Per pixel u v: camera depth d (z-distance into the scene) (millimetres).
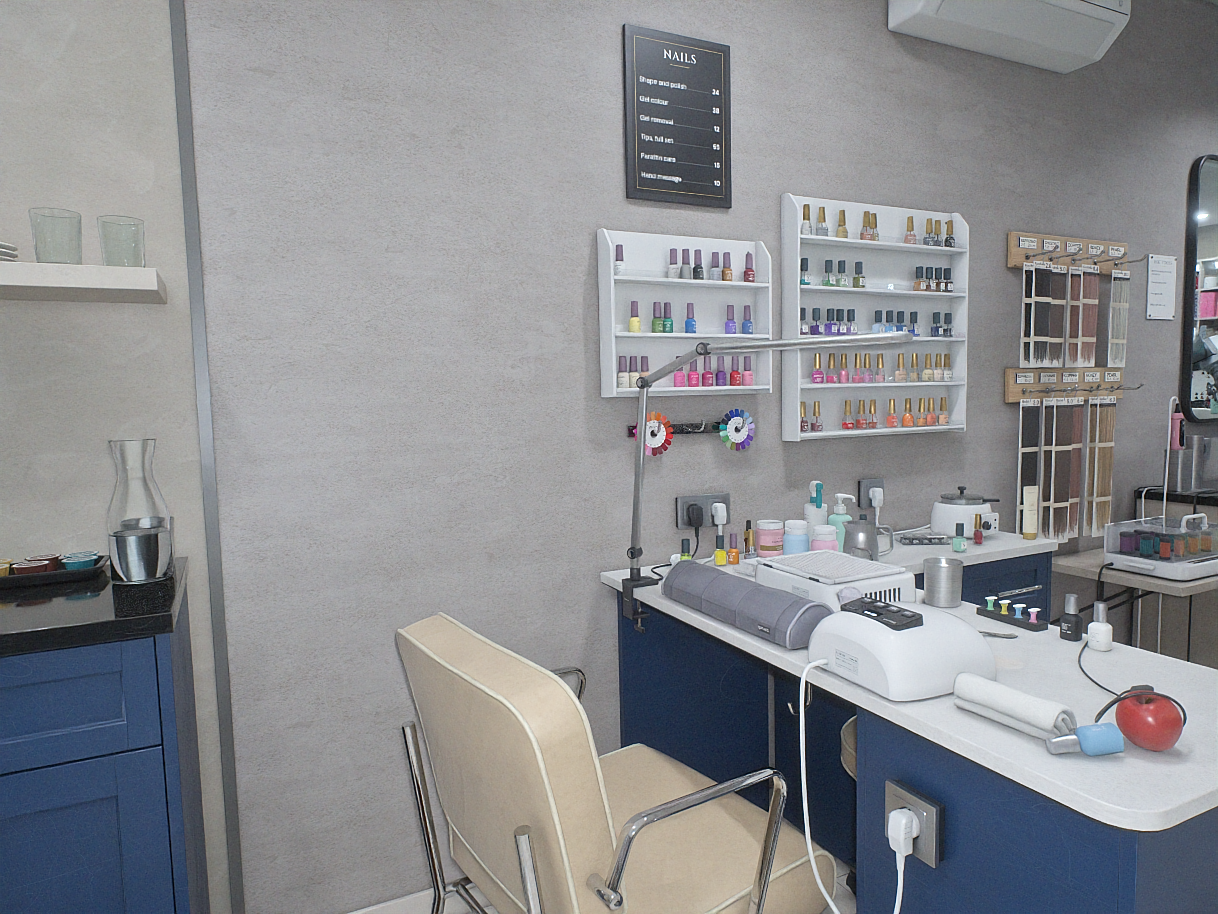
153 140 1425
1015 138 2434
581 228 1809
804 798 1163
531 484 1797
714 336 1908
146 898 1104
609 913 988
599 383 1856
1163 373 2867
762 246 1985
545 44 1741
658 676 1929
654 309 1862
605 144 1821
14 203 1341
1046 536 2576
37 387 1373
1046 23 2233
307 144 1539
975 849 978
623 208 1853
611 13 1806
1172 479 2725
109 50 1386
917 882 1068
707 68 1913
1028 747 917
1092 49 2361
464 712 1042
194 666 1513
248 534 1539
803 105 2065
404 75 1611
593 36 1790
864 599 1201
